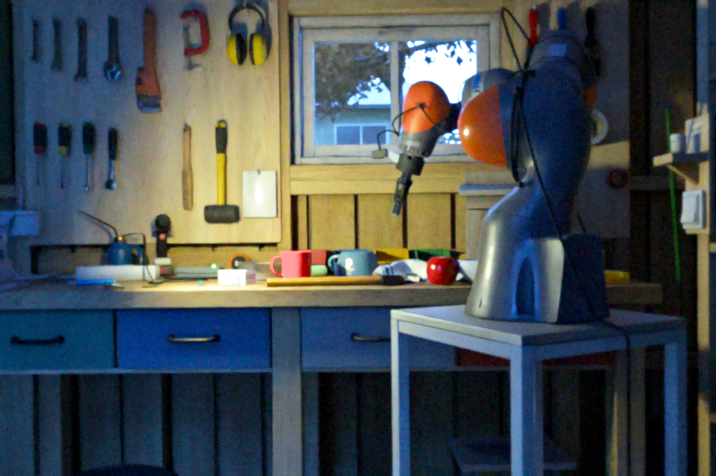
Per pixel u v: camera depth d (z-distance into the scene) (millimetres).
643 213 2227
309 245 2277
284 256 1715
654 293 1547
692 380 2231
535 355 1023
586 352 1073
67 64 2181
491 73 1673
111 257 2065
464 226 2241
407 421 1341
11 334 1613
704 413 1441
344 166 2179
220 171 2127
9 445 2288
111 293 1576
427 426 2254
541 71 1373
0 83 2135
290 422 1610
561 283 1122
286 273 1715
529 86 1196
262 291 1568
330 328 1595
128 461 2279
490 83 1661
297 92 2228
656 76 2219
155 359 1605
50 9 2180
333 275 2011
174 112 2175
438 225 2243
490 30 2232
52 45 2181
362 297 1563
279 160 2169
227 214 2104
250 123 2170
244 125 2170
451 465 2254
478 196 1807
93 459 2282
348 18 2220
